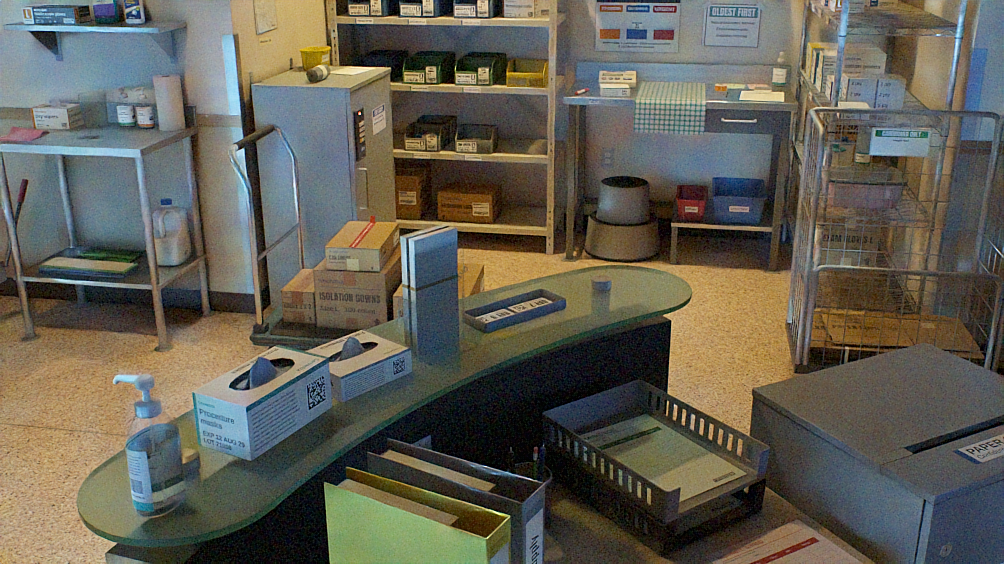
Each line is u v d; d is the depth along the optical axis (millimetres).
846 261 4722
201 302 4719
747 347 4360
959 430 1817
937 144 4236
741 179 5577
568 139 5236
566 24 5536
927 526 1636
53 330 4570
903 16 4241
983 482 1658
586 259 5479
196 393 1405
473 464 1430
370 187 4741
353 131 4454
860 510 1766
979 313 3886
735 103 4978
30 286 4939
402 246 1668
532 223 5640
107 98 4523
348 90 4369
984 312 4098
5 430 3683
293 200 4601
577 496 1866
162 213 4436
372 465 1462
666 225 5871
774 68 5367
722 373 4115
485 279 5185
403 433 1716
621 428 1968
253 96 4466
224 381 1440
